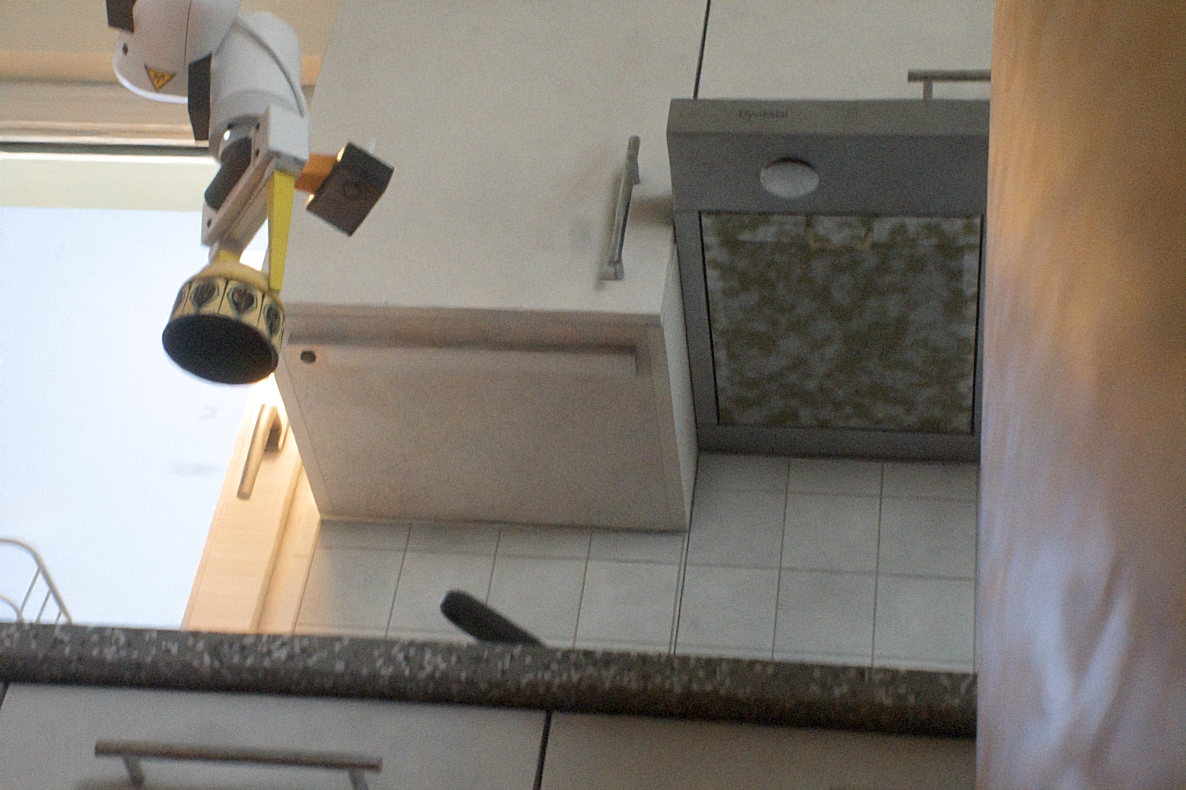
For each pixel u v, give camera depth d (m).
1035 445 0.696
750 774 1.490
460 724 1.540
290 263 2.171
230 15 1.799
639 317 2.084
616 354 2.114
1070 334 0.683
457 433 2.262
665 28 2.333
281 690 1.575
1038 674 0.641
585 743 1.519
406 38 2.369
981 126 2.002
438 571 2.345
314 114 2.307
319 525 2.403
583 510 2.336
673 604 2.285
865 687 1.489
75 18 3.019
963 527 2.308
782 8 2.332
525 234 2.161
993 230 0.859
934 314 2.189
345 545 2.382
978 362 2.233
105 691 1.592
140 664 1.572
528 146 2.241
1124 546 0.594
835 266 2.154
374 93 2.318
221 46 1.853
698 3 2.352
